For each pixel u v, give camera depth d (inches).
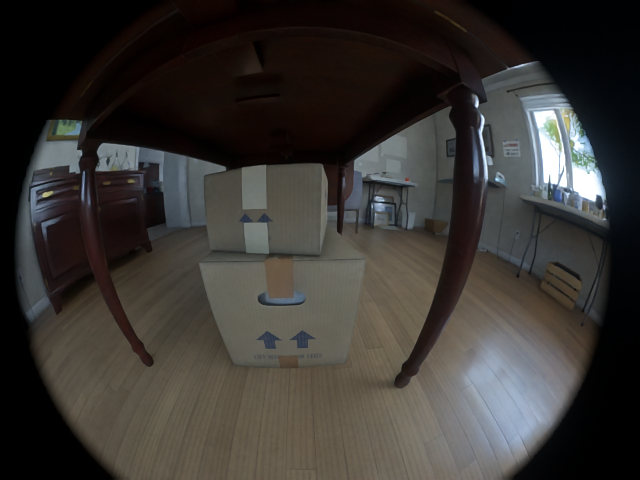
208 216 11.86
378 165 95.13
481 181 5.51
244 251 12.53
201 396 10.49
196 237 70.79
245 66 6.68
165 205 96.82
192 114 13.12
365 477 4.52
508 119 24.24
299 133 26.68
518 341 11.20
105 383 5.19
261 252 12.34
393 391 12.17
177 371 12.21
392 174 97.18
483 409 6.15
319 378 14.49
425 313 23.30
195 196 95.65
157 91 5.99
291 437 8.43
